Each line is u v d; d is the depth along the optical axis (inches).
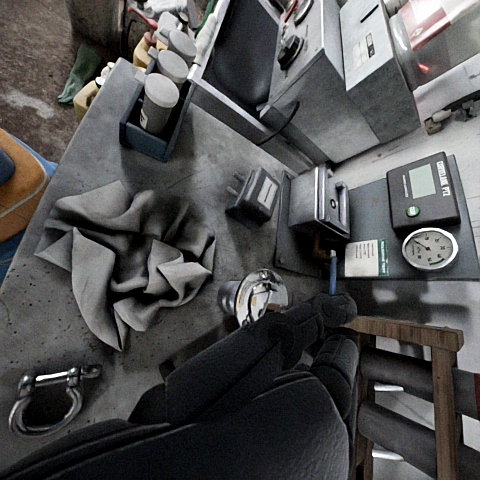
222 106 19.51
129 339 7.90
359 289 19.68
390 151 20.51
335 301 3.77
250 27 28.36
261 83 37.13
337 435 2.02
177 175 10.28
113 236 7.65
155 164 9.61
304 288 15.60
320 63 14.33
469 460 5.81
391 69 12.55
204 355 2.40
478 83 15.03
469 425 10.98
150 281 7.10
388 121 16.48
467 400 6.12
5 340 5.66
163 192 9.31
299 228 14.81
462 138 15.25
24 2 32.70
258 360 2.34
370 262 13.83
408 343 14.95
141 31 37.08
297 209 14.44
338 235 14.99
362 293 19.31
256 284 8.64
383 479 13.44
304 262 15.65
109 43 40.63
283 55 16.35
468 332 12.29
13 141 14.83
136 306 7.59
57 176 7.08
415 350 14.43
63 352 6.51
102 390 7.03
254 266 12.71
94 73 39.02
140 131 7.79
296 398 2.08
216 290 10.82
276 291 9.24
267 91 38.62
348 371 2.77
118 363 7.51
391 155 20.31
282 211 14.82
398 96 14.22
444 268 9.89
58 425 5.85
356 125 19.28
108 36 38.95
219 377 2.05
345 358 3.04
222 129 12.63
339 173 25.83
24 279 6.15
